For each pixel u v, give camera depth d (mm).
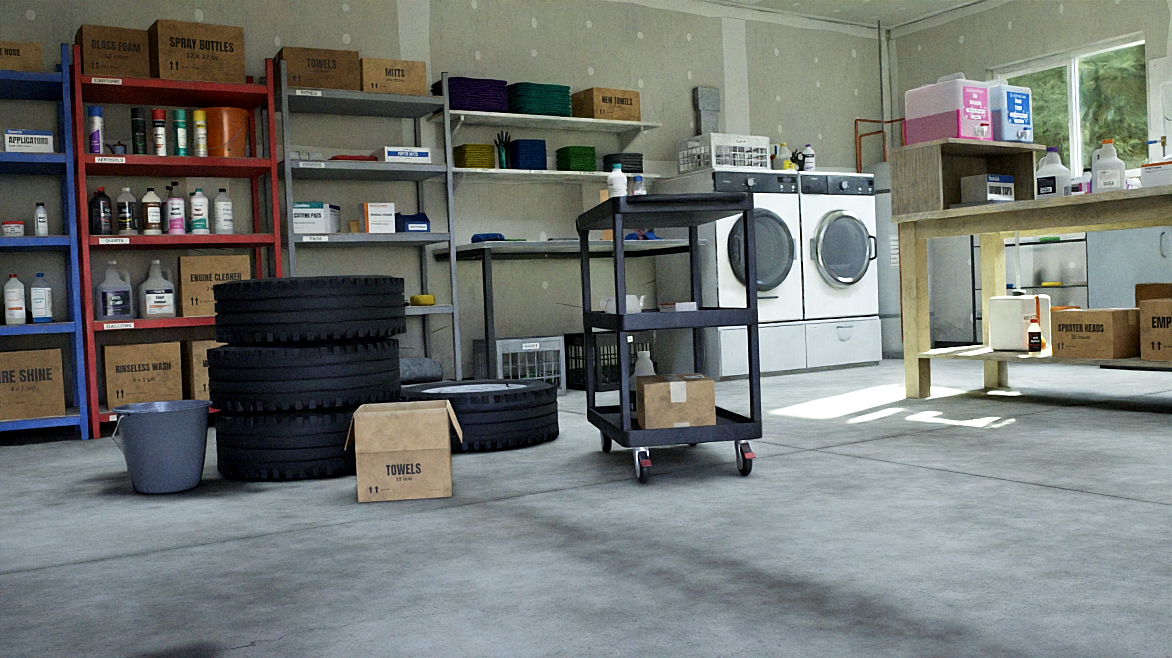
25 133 4520
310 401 3267
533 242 5469
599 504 2717
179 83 4762
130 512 2849
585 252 3595
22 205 4814
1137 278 5636
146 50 4783
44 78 4457
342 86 5217
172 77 4781
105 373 4679
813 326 6524
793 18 7407
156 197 4798
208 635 1740
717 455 3436
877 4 7191
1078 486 2655
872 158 7847
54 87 4591
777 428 4026
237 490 3139
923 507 2502
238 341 3321
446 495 2909
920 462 3126
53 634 1767
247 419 3277
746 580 1947
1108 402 4352
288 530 2548
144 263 5109
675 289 6515
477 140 6082
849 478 2923
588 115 6223
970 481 2795
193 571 2175
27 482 3430
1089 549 2040
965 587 1832
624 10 6628
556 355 6379
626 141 6551
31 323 4662
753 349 3032
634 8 6670
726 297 6159
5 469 3746
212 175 5200
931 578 1900
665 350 6627
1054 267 6792
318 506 2841
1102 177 4064
